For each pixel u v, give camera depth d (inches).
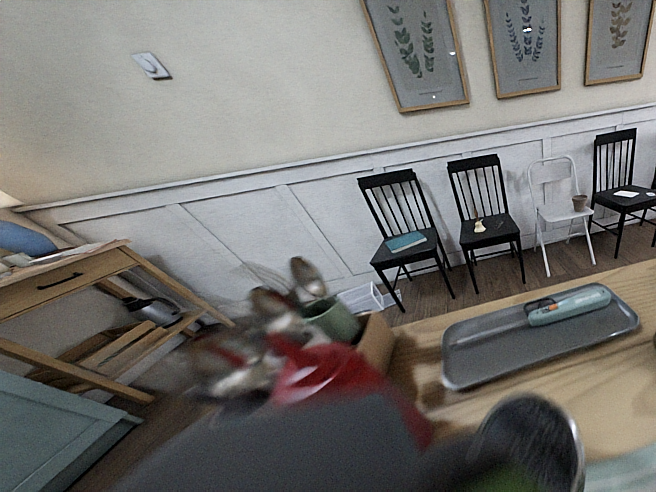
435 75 51.21
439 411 11.22
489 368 12.65
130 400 51.04
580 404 10.60
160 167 49.23
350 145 55.03
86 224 51.52
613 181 73.07
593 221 78.22
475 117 57.94
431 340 15.16
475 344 14.18
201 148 49.09
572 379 11.65
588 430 9.70
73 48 38.43
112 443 42.72
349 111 51.46
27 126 41.88
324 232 64.86
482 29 49.08
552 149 67.01
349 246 68.89
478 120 58.47
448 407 11.32
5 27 35.91
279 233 62.19
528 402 6.14
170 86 43.24
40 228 49.43
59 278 43.04
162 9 38.35
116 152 46.42
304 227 62.84
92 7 36.72
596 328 13.94
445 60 50.19
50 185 46.82
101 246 48.08
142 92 42.84
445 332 14.85
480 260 82.61
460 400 11.54
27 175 45.29
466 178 65.81
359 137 54.57
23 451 34.35
